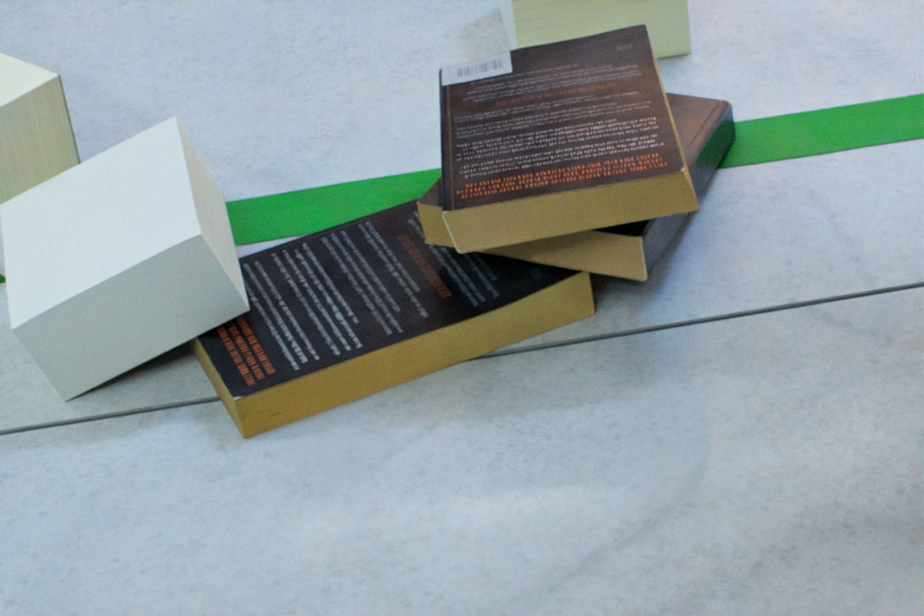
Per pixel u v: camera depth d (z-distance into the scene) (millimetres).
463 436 916
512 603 823
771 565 822
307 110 1180
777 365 931
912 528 830
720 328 959
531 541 853
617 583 825
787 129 1099
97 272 943
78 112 1213
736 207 1043
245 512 890
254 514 888
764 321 960
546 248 960
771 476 868
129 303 948
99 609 848
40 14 1334
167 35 1283
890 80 1131
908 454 868
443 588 835
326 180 1113
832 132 1091
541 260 964
